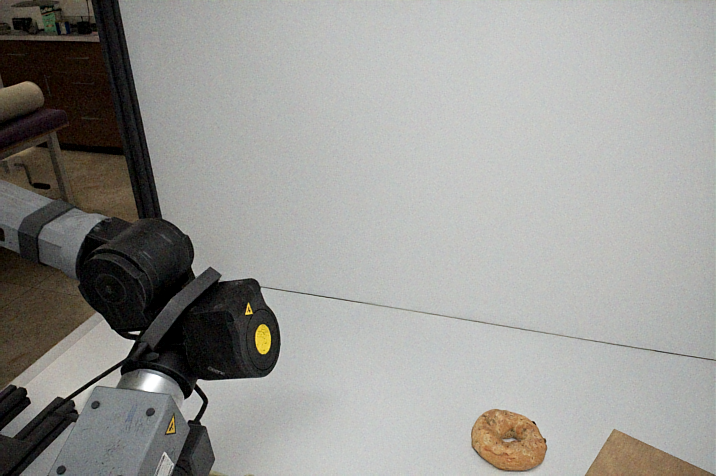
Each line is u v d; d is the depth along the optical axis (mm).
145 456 409
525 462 724
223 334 449
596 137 820
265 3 882
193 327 454
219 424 820
